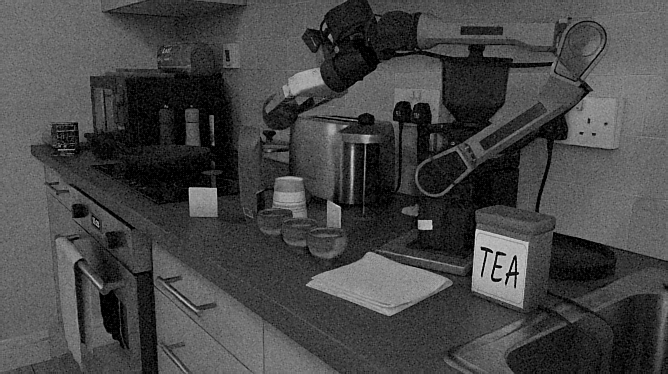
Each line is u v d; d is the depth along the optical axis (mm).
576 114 978
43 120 2193
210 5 1949
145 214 1164
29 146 2180
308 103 1070
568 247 933
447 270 845
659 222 920
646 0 898
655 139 910
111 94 1862
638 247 952
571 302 734
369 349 611
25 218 2216
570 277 822
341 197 1217
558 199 1062
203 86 1989
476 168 981
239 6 1966
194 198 1139
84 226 1574
